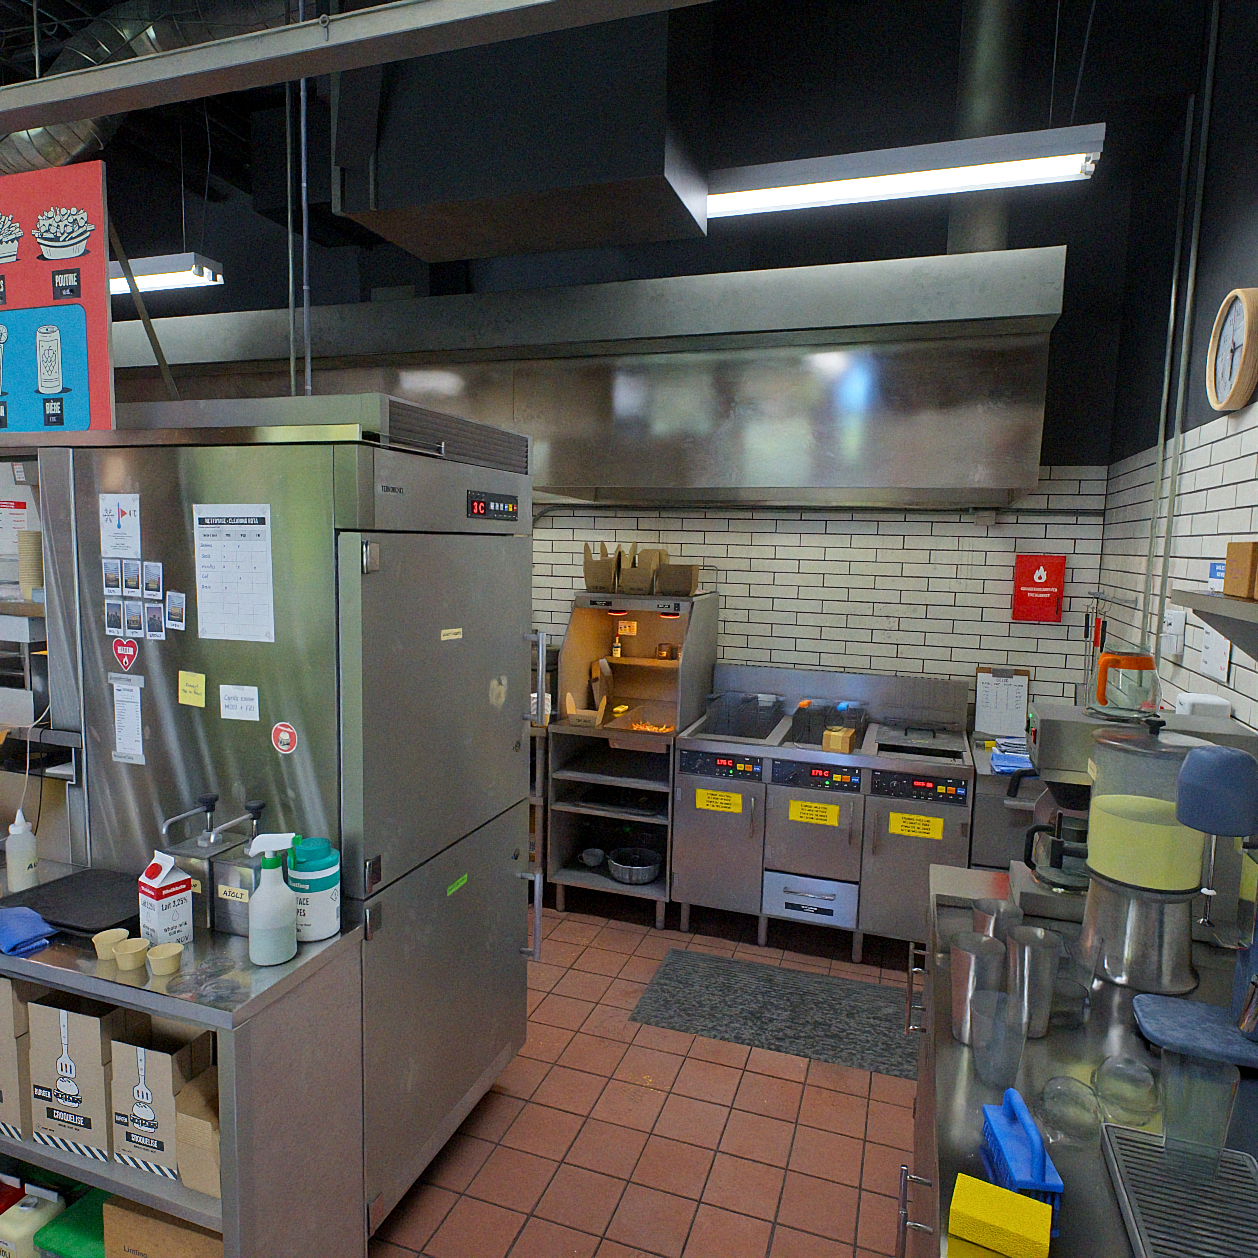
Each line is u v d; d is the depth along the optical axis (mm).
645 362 3251
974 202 2586
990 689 3944
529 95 2129
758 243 3711
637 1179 2315
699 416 3202
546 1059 2837
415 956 2028
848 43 3022
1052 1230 1053
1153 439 3020
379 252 4333
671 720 4231
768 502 4015
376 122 2235
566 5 1289
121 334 3782
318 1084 1709
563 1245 2093
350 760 1798
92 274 1918
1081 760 1890
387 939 1913
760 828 3568
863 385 2998
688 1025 3045
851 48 3021
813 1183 2316
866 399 2999
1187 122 2739
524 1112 2573
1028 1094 1314
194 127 4573
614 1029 3021
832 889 3492
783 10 3448
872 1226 2175
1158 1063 1402
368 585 1772
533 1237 2114
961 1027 1443
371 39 1390
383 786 1864
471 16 1325
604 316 3039
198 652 1904
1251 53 2270
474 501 2170
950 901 1988
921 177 2357
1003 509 3888
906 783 3357
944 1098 1300
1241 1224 1037
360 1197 1869
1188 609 2519
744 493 4066
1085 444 3754
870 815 3413
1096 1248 1027
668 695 4466
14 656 6182
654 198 2175
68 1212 1818
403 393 3611
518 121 2144
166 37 3057
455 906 2197
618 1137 2476
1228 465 2257
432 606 2011
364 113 2212
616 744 3810
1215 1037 1429
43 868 2063
